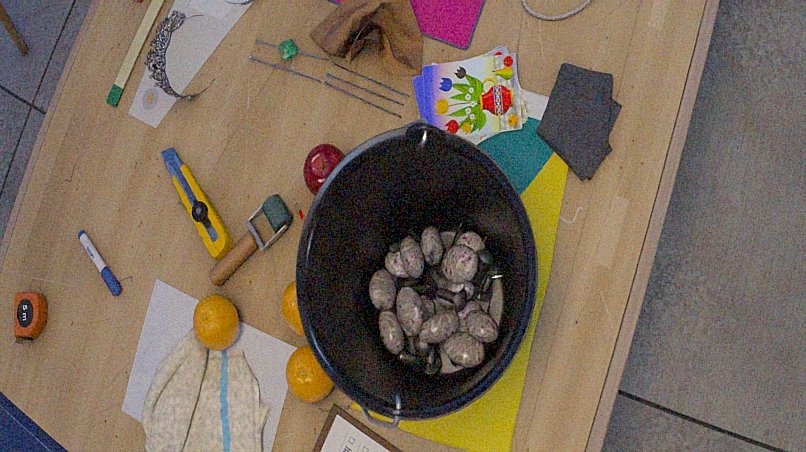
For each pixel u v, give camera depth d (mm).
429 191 1056
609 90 1205
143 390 1097
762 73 2110
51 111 1223
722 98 2090
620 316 1143
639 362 1906
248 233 1140
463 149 932
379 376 960
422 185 1038
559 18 1262
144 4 1278
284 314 1066
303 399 1044
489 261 1095
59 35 2144
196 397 1063
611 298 1150
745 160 2044
